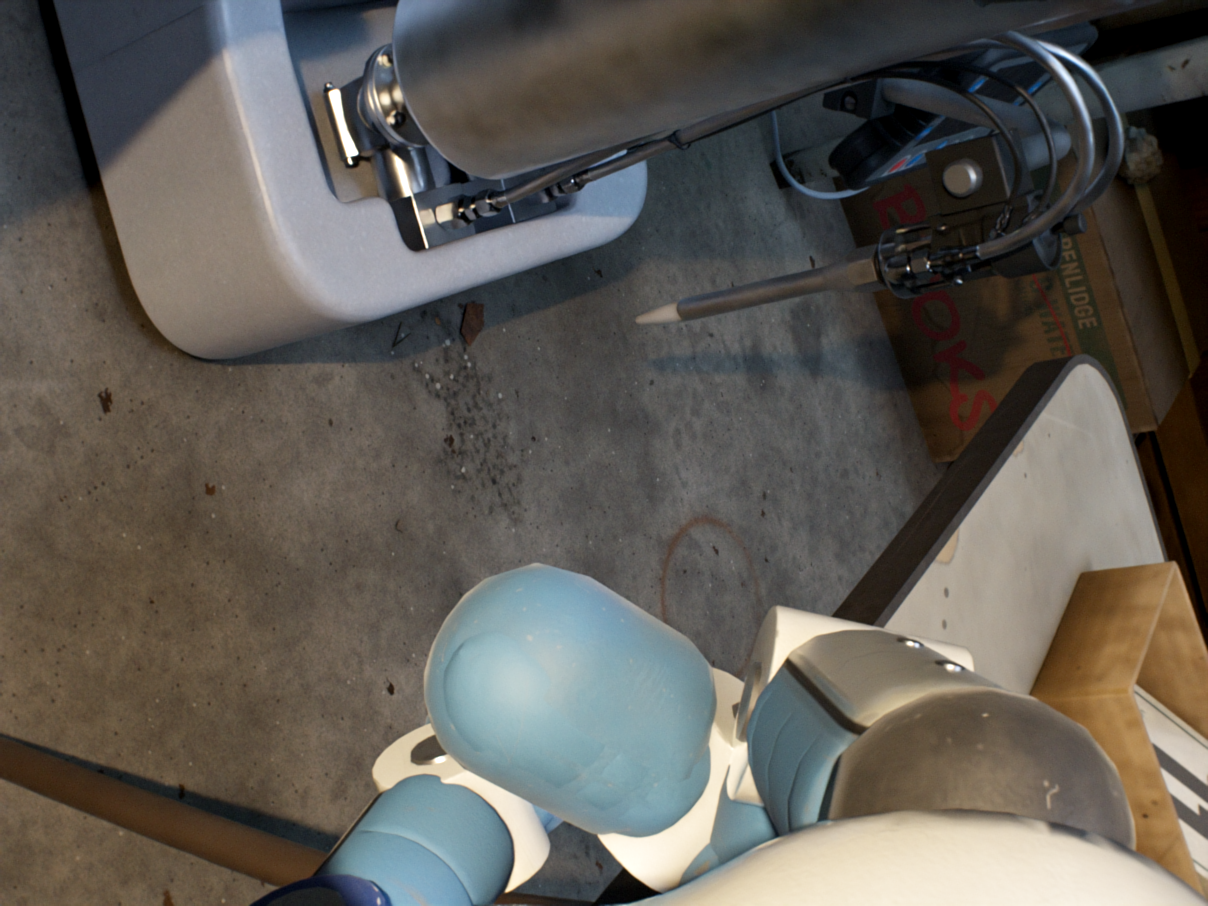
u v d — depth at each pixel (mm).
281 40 1109
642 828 154
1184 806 625
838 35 899
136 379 1213
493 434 1505
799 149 1982
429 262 1195
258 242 1101
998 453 600
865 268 1190
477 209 1194
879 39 896
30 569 1120
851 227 2046
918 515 577
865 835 85
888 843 84
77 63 1159
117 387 1198
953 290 2007
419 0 1046
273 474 1303
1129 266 1933
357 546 1361
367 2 1280
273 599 1286
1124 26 2135
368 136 1205
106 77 1144
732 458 1785
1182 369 2032
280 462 1310
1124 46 2344
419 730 198
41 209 1164
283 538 1302
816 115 2026
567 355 1599
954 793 90
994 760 91
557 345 1589
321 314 1130
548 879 1479
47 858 1094
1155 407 1935
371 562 1371
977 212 1129
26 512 1124
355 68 1260
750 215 1878
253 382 1299
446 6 1026
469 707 145
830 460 1938
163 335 1237
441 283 1204
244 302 1140
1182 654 638
